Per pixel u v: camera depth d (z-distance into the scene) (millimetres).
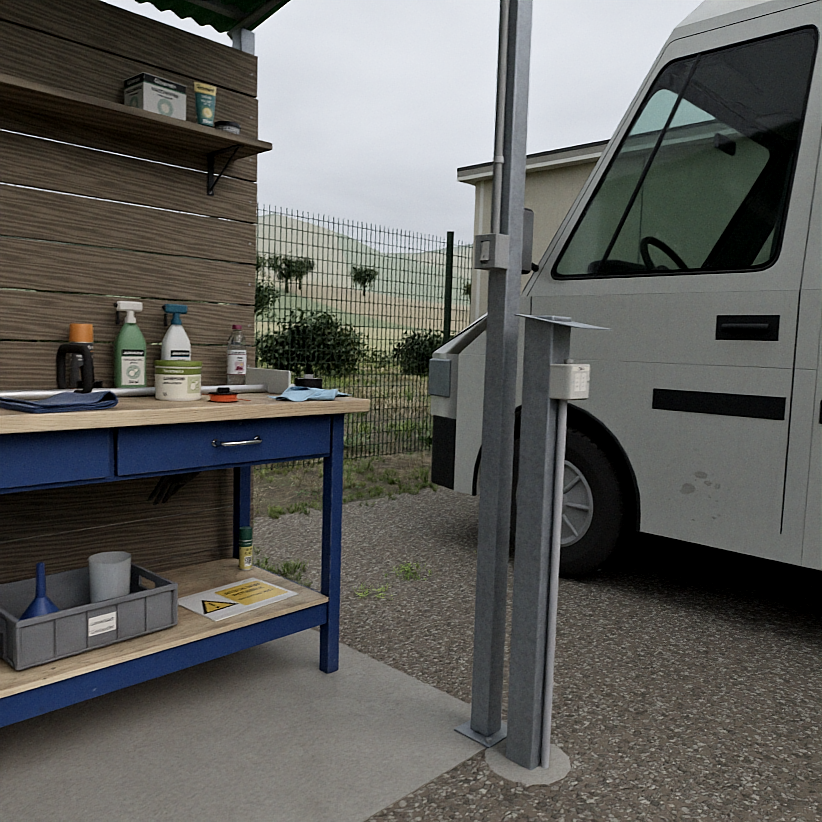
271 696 2094
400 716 2005
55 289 2159
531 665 1754
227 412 1846
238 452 1945
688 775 1776
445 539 3849
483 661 1898
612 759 1835
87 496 2279
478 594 1900
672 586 3199
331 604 2229
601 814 1617
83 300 2219
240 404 1886
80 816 1549
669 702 2142
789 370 2525
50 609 1817
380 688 2164
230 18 2595
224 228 2539
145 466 1762
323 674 2242
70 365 2141
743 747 1910
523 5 1749
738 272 2633
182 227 2428
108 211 2250
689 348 2767
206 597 2171
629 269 3280
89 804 1589
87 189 2200
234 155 2484
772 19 2571
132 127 2186
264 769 1739
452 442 3635
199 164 2452
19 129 2054
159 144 2347
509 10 1754
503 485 1856
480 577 1893
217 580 2336
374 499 4770
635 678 2292
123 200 2280
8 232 2057
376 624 2662
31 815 1547
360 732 1917
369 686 2174
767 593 3146
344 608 2811
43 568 1817
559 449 1709
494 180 1778
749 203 4287
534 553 1734
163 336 2413
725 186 5091
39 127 2091
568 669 2341
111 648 1807
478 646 1908
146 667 1821
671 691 2212
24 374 2118
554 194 6061
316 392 2112
